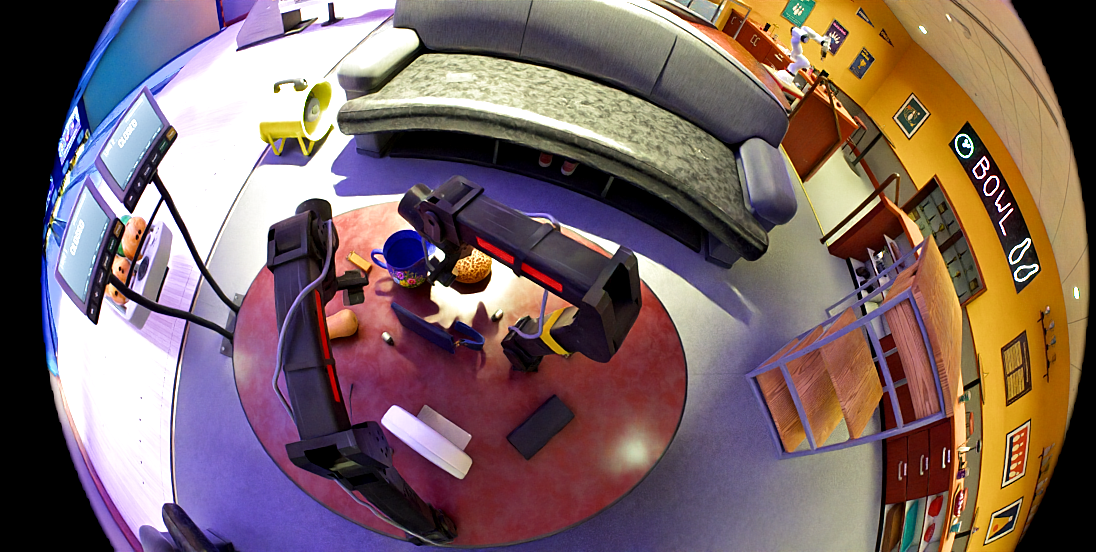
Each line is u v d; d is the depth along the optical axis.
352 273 0.487
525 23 1.273
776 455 1.278
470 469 0.592
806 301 1.795
